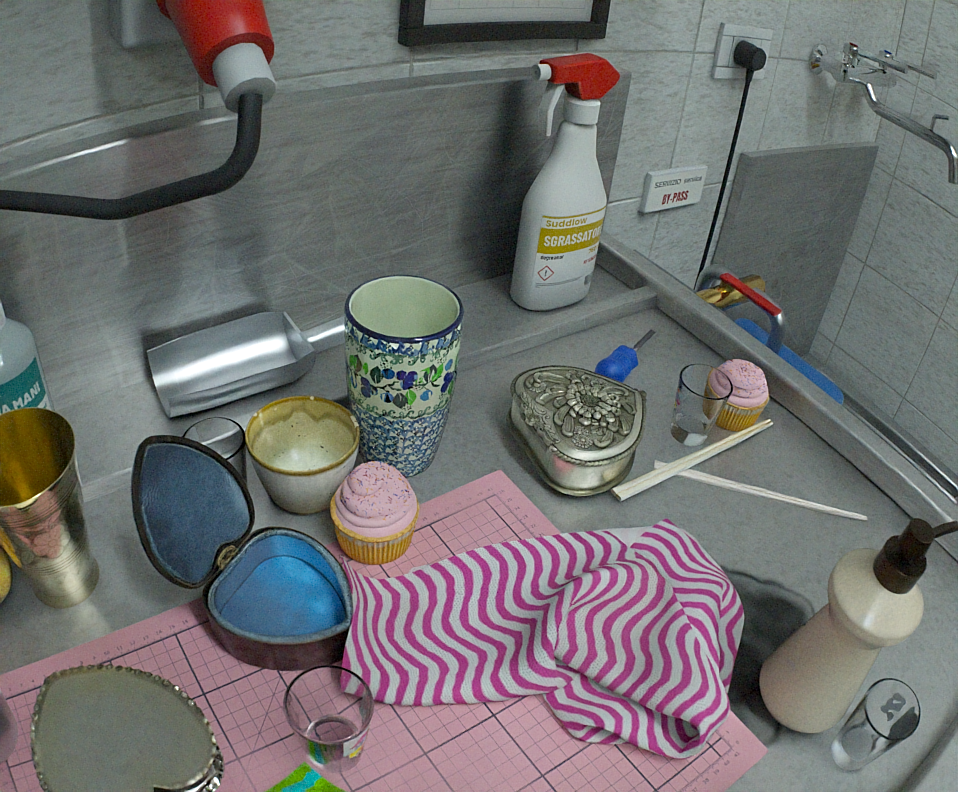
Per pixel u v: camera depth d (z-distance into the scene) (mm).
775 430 677
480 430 643
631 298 795
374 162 659
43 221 508
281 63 586
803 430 681
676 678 424
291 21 566
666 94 863
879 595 364
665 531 554
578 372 640
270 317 680
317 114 598
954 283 1188
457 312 522
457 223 758
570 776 411
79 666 392
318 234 672
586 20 721
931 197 1172
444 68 679
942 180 1136
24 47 441
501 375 702
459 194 737
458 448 624
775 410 700
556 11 695
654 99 857
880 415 1391
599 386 627
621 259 841
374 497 502
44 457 455
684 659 434
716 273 1004
